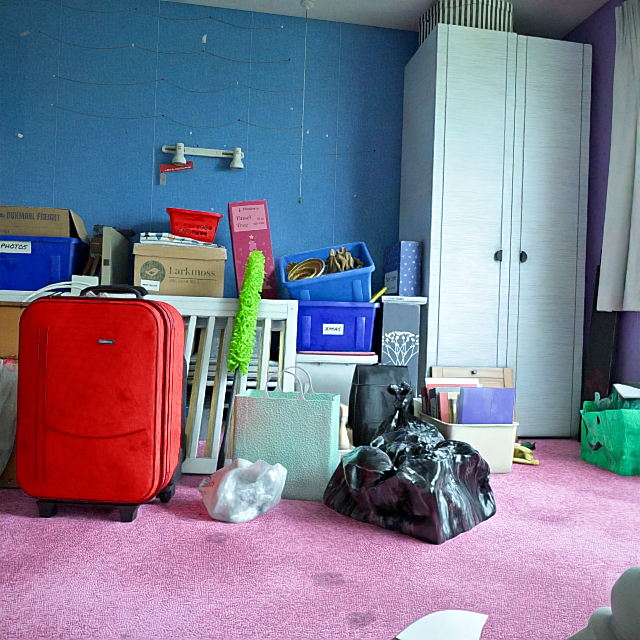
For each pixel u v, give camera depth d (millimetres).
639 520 1860
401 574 1406
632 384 2639
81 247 2964
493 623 1185
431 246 3031
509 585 1363
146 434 1656
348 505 1816
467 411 2352
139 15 3333
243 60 3435
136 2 3330
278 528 1685
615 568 1478
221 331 2660
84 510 1779
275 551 1521
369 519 1747
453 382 2688
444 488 1694
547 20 3422
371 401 2577
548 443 3078
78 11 3277
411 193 3367
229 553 1495
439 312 3040
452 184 3048
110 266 2806
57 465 1655
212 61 3405
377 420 2569
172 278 2808
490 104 3082
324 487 1943
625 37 2883
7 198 3220
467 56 3059
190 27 3382
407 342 2927
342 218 3541
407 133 3479
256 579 1351
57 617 1146
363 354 2852
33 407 1658
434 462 1683
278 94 3471
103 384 1643
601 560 1529
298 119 3493
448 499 1681
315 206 3513
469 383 2704
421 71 3265
